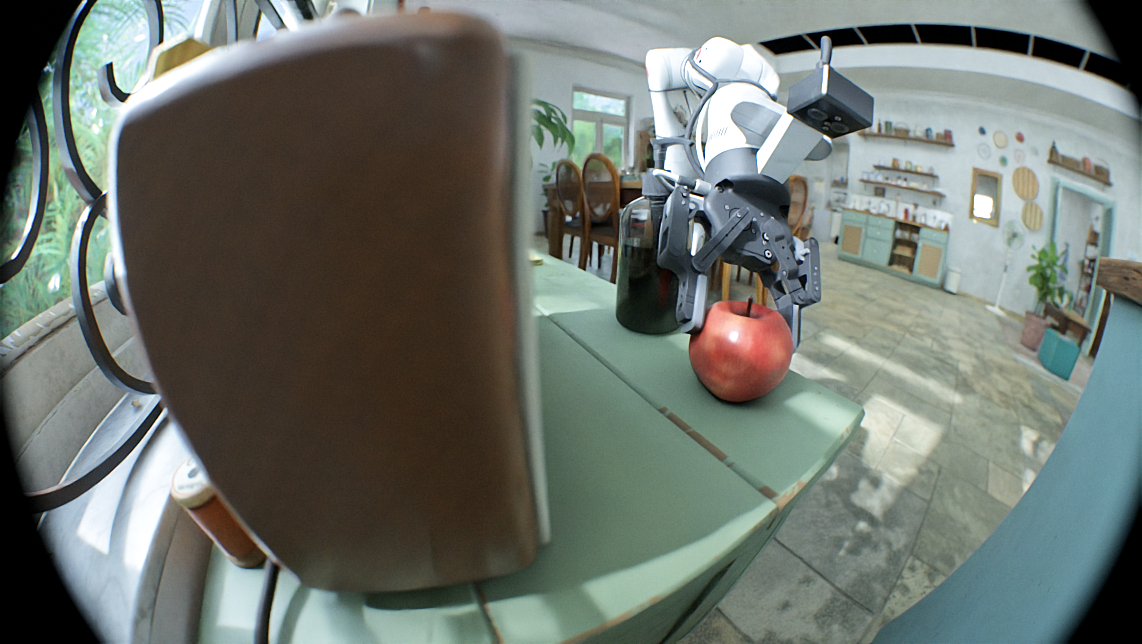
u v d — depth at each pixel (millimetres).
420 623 70
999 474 443
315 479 50
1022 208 1693
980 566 116
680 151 623
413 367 53
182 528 52
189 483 50
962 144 2369
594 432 180
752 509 122
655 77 527
